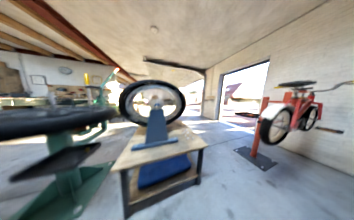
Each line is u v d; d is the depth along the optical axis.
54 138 0.423
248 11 0.861
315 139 0.817
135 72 3.096
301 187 0.565
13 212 0.413
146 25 1.058
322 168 0.730
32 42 1.460
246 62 1.445
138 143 0.505
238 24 1.013
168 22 1.009
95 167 0.620
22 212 0.409
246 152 0.919
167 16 0.935
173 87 0.602
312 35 0.831
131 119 0.532
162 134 0.493
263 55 1.214
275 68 1.091
